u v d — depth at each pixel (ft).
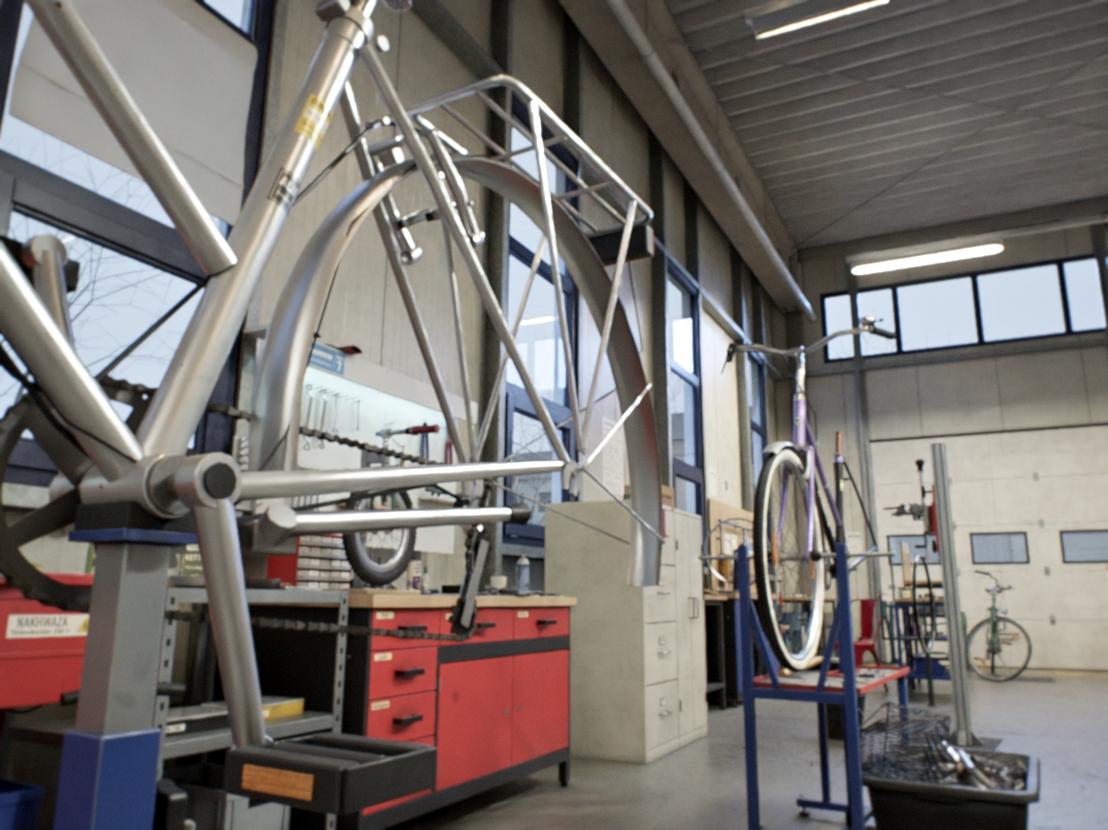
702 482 27.406
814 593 9.229
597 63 23.577
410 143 2.543
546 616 12.132
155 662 1.701
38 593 1.689
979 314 37.484
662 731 14.748
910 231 38.610
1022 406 35.908
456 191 2.654
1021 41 25.489
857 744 7.839
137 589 1.684
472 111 16.976
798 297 37.661
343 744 1.636
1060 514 34.231
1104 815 10.691
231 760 1.502
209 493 1.615
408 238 2.840
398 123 2.524
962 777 8.480
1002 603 34.560
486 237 16.901
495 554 15.337
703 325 30.833
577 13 20.249
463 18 16.995
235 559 1.648
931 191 35.574
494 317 2.744
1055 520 34.271
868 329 9.286
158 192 1.874
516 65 18.967
